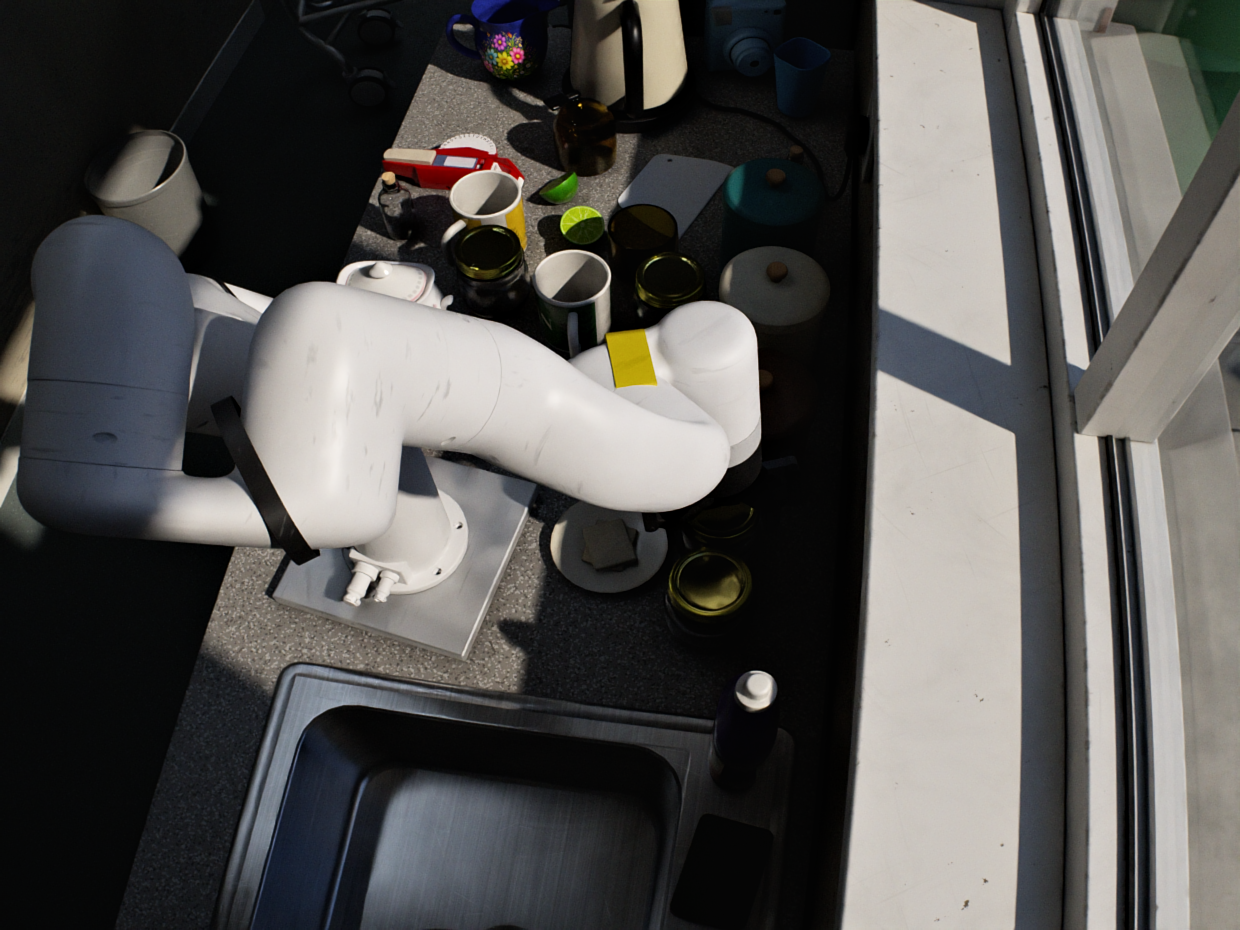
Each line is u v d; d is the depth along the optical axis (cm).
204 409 63.1
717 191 131.8
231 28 285.5
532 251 127.3
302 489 50.4
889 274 89.1
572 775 105.9
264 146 270.7
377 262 110.9
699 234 128.0
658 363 74.9
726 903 84.0
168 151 237.6
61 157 219.6
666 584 103.6
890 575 74.3
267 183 262.8
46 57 207.1
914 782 66.3
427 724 98.4
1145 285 64.4
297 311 51.3
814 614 101.4
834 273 124.1
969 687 69.6
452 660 100.0
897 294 87.9
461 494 107.8
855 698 71.0
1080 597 69.5
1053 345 83.2
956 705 69.0
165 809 92.4
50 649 195.9
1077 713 66.3
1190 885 62.6
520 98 142.8
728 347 73.8
